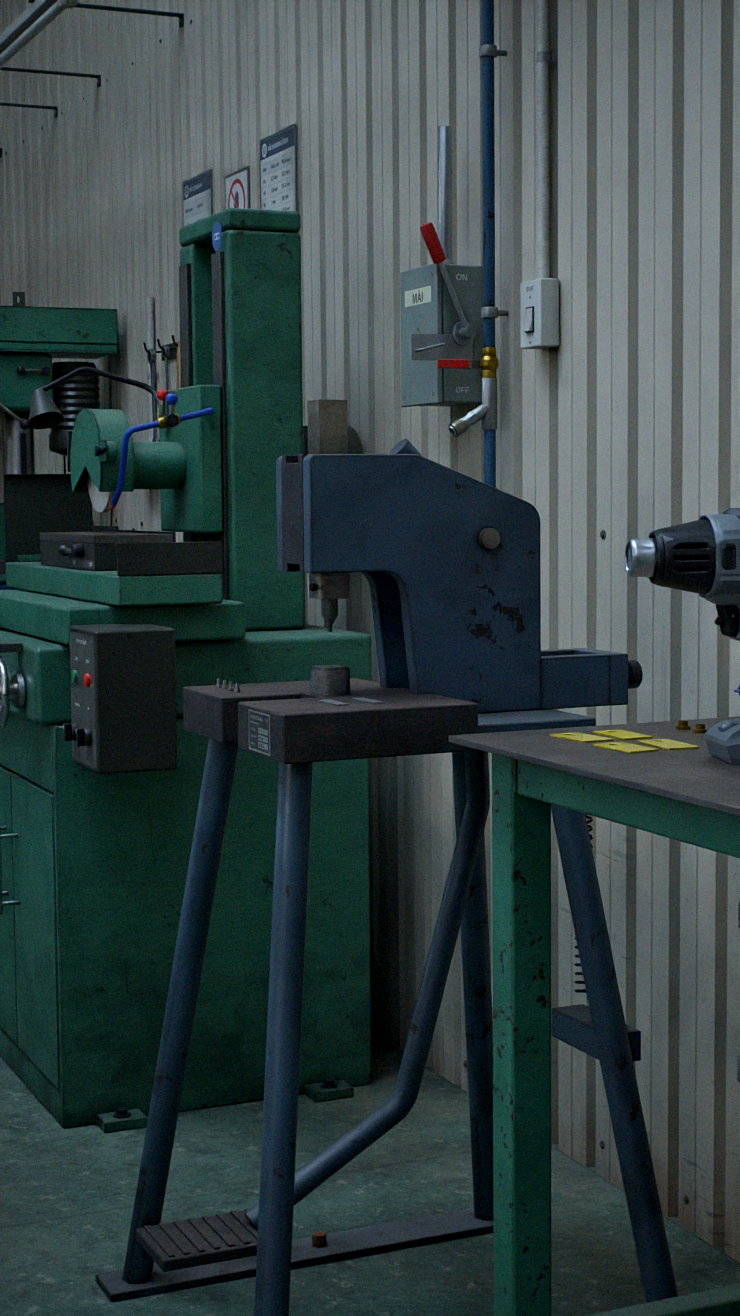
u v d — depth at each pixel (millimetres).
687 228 2815
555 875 3280
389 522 2459
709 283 2769
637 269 2969
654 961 2982
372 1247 2840
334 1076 3629
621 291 2990
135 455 3680
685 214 2818
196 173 4799
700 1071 2876
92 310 5331
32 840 3529
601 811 1923
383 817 3914
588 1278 2749
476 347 3394
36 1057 3572
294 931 2310
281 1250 2267
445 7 3504
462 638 2513
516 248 3305
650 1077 3007
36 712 3371
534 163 3226
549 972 2123
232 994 3532
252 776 3517
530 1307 2145
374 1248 2841
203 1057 3518
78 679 3269
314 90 4082
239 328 3633
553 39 3164
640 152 2923
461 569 2505
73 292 5903
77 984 3410
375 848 3970
